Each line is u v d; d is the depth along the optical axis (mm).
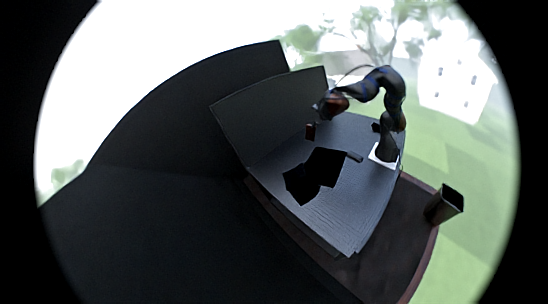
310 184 980
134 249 406
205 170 2097
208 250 868
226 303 463
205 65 1317
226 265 802
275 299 608
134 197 809
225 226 1272
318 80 1529
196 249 810
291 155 1356
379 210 626
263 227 1508
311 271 978
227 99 997
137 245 453
